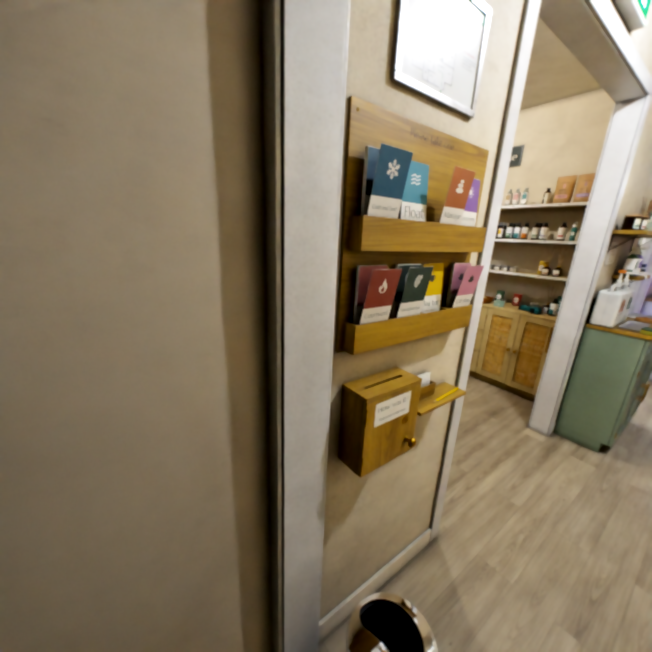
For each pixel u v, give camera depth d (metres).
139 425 0.542
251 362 0.643
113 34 0.397
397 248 0.743
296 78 0.500
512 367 2.874
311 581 0.892
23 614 0.509
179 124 0.463
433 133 0.775
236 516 0.726
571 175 2.622
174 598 0.681
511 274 2.891
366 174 0.654
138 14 0.406
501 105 0.926
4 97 0.357
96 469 0.519
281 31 0.477
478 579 1.304
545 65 2.134
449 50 0.738
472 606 1.206
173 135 0.463
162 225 0.484
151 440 0.561
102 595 0.581
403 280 0.813
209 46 0.461
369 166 0.653
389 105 0.683
